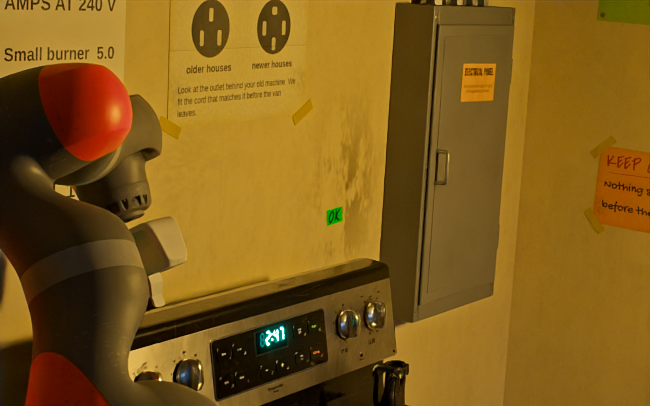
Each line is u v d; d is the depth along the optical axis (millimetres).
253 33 2454
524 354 3497
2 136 1499
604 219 3326
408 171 2862
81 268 1440
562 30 3340
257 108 2496
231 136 2446
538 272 3449
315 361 2279
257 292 2194
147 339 1946
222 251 2472
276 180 2578
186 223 2375
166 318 2002
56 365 1392
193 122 2351
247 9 2430
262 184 2543
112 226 1485
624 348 3332
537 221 3435
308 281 2296
